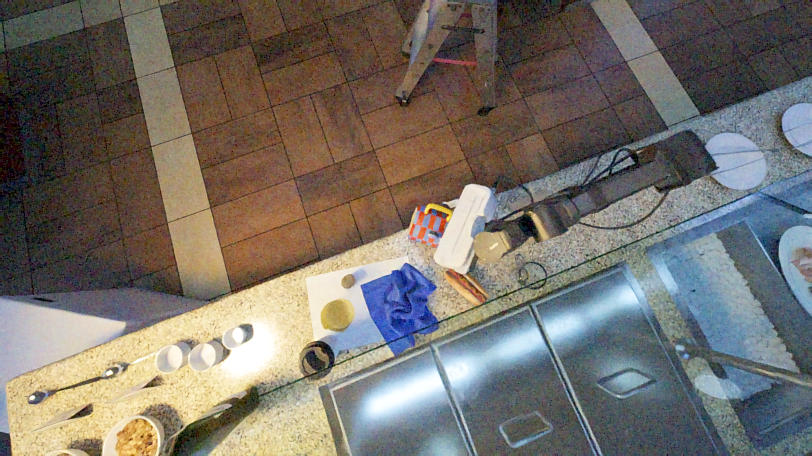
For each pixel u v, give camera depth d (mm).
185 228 1745
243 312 791
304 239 1736
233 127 1887
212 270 1694
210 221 1755
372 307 793
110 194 1787
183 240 1730
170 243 1726
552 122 1909
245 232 1742
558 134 1891
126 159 1835
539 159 1853
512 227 424
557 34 2054
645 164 425
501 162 1848
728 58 2021
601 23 2076
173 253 1714
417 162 1844
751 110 931
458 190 1806
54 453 673
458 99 1940
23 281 1674
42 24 2044
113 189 1794
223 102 1924
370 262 822
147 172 1818
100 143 1857
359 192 1800
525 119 1912
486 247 452
